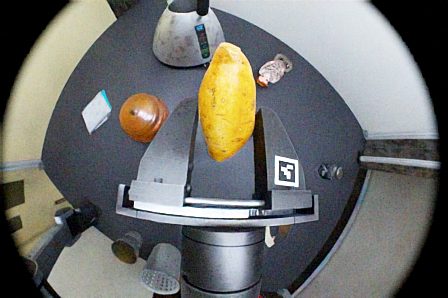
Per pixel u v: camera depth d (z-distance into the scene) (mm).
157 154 85
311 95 399
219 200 86
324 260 887
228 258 57
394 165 457
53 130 269
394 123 247
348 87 350
